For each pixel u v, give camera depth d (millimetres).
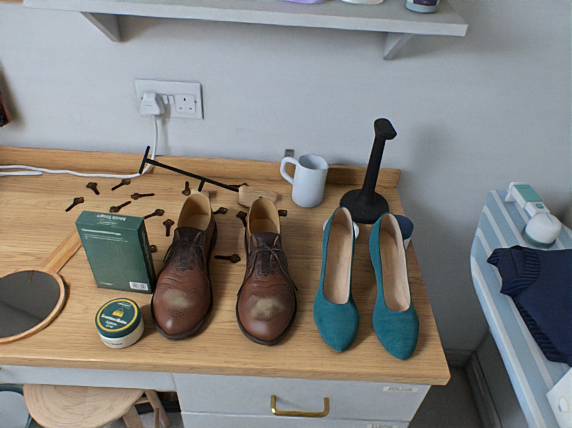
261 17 701
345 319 752
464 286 1398
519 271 823
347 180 1087
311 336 762
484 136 1032
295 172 993
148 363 709
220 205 1009
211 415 835
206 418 845
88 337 735
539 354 733
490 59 910
